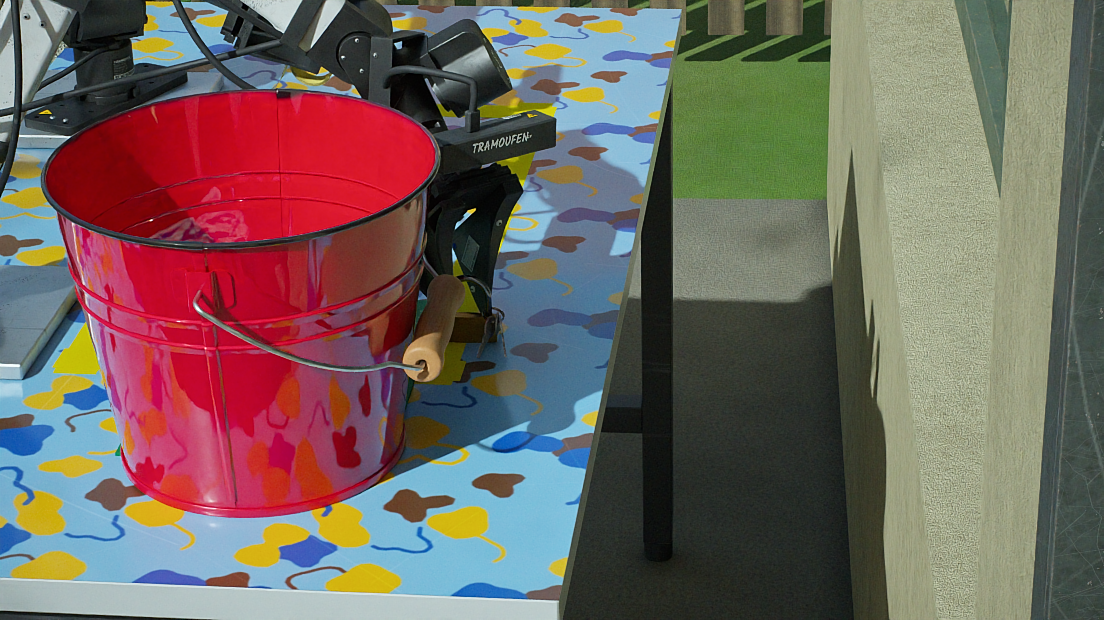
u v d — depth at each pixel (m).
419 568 1.801
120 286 1.785
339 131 1.990
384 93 2.081
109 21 2.583
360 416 1.868
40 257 2.332
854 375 3.166
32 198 2.466
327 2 2.061
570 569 1.833
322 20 2.067
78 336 2.172
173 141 1.989
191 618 1.799
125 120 1.958
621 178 2.479
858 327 3.072
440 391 2.059
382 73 2.076
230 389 1.808
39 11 2.055
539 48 2.846
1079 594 1.073
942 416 2.074
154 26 2.951
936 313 2.258
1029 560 1.219
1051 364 1.077
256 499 1.868
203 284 1.748
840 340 3.640
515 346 2.134
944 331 2.223
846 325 3.433
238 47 2.375
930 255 2.376
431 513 1.874
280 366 1.802
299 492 1.872
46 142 2.586
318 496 1.882
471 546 1.828
